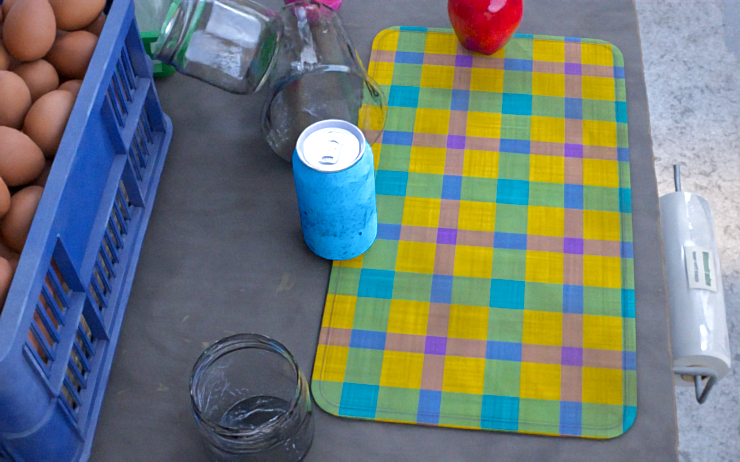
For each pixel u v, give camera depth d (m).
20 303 0.633
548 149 0.941
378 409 0.786
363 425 0.781
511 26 0.973
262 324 0.841
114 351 0.815
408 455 0.764
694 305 0.909
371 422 0.782
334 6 1.039
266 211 0.913
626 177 0.917
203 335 0.836
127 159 0.838
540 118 0.965
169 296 0.861
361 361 0.812
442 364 0.807
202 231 0.902
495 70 1.007
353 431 0.778
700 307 0.907
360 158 0.783
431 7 1.073
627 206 0.896
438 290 0.850
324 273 0.869
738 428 1.594
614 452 0.757
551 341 0.816
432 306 0.841
